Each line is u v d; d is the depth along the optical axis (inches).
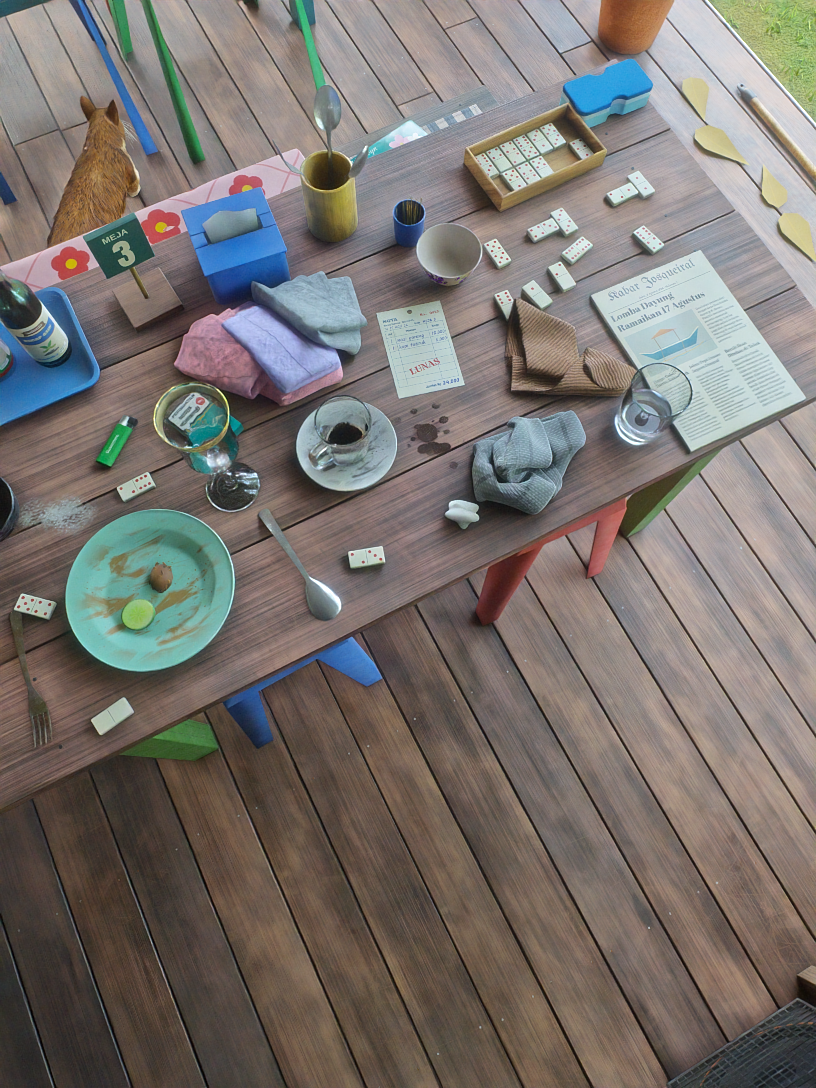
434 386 42.05
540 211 45.95
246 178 60.68
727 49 89.54
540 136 47.09
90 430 41.04
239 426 40.50
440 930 59.79
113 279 44.09
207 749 61.34
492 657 66.61
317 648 37.46
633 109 48.36
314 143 84.48
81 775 63.17
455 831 62.11
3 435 40.89
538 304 43.47
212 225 40.53
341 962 59.03
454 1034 57.57
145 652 36.57
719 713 65.31
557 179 45.94
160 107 85.85
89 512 39.55
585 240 44.92
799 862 61.64
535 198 46.25
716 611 68.12
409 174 46.72
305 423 40.51
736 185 83.24
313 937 59.56
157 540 38.68
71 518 39.44
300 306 40.75
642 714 65.22
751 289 44.33
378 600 38.24
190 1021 57.65
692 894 60.79
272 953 59.15
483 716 65.01
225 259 40.86
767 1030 54.86
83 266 58.11
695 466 54.37
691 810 62.81
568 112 47.34
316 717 64.85
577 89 47.15
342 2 91.27
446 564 38.87
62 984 58.35
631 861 61.51
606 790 63.22
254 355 39.46
